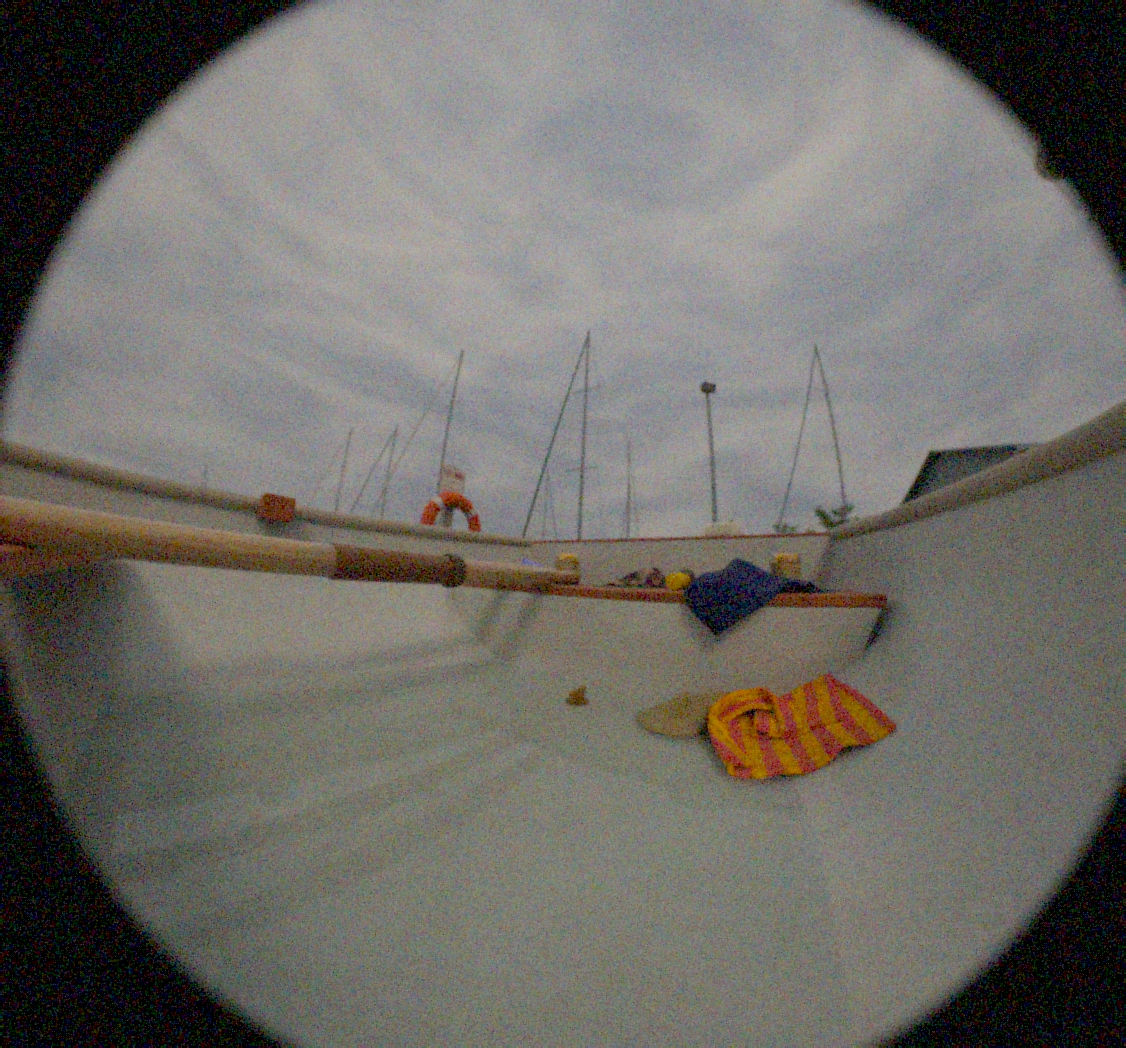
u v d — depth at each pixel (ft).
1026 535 0.584
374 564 1.191
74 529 0.357
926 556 1.154
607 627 2.093
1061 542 0.450
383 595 2.430
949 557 0.980
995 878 0.207
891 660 1.091
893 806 0.526
